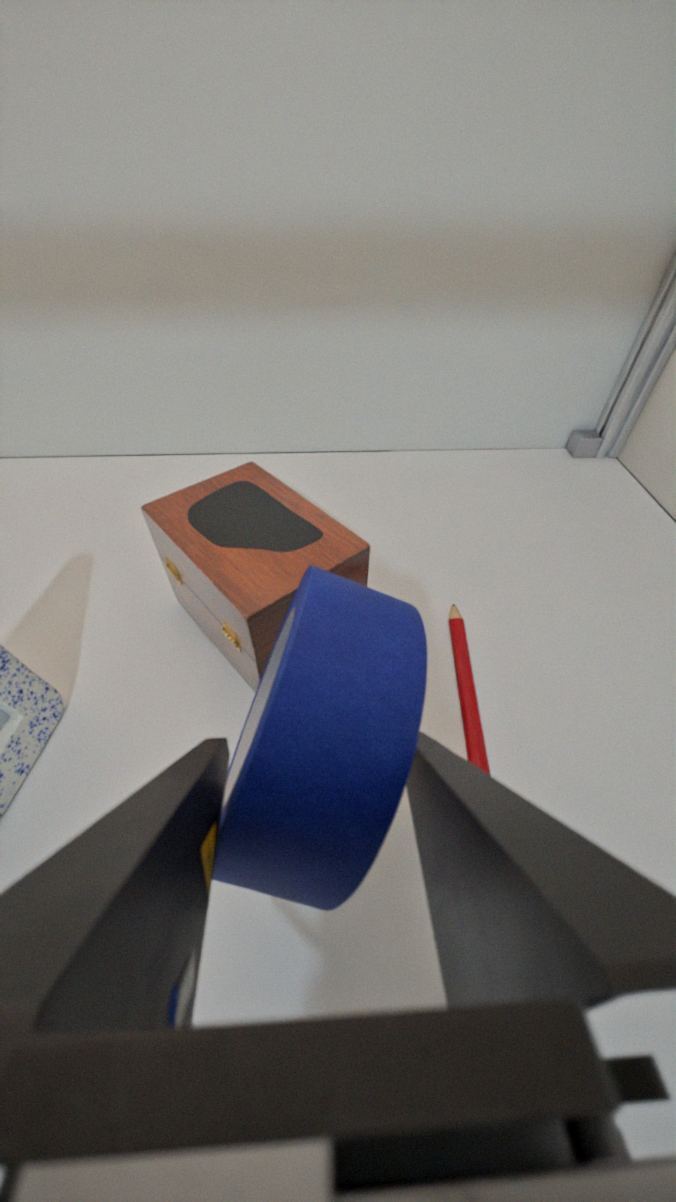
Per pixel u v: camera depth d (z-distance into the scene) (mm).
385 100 358
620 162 390
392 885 251
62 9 319
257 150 377
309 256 433
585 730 316
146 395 526
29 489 527
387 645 133
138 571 429
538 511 497
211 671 350
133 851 69
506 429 574
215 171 386
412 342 493
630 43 340
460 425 568
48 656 360
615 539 464
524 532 471
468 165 388
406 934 236
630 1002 217
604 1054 205
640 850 263
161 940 75
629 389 512
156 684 342
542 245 433
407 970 226
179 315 466
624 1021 213
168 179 388
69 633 376
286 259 434
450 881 94
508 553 448
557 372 523
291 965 227
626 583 419
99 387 517
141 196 396
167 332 477
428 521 484
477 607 397
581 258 441
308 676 119
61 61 337
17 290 444
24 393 519
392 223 416
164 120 362
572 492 524
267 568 280
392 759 118
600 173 395
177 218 408
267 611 261
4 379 506
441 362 510
